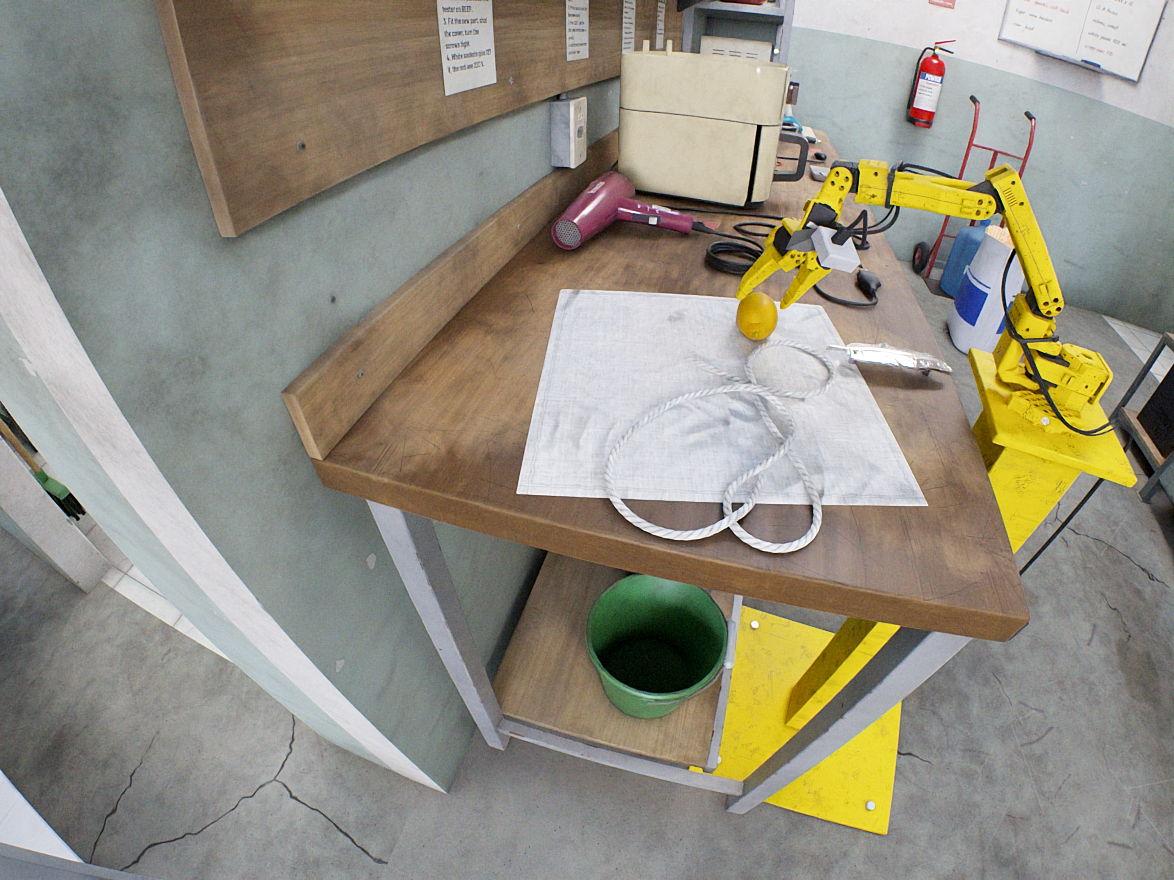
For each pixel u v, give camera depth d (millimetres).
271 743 994
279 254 360
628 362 550
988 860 782
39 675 1011
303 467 440
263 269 348
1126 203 2279
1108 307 2706
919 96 2315
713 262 732
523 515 402
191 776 908
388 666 649
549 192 833
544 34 659
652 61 807
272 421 392
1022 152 2381
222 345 327
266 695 1078
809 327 616
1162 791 796
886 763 964
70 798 808
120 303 243
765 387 512
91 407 272
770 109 803
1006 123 2319
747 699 1102
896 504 406
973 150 2491
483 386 521
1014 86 2175
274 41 273
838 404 504
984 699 1056
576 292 669
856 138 2702
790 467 439
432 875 828
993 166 2338
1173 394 1529
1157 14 1604
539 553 1315
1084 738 937
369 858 840
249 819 862
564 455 448
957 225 2807
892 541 379
